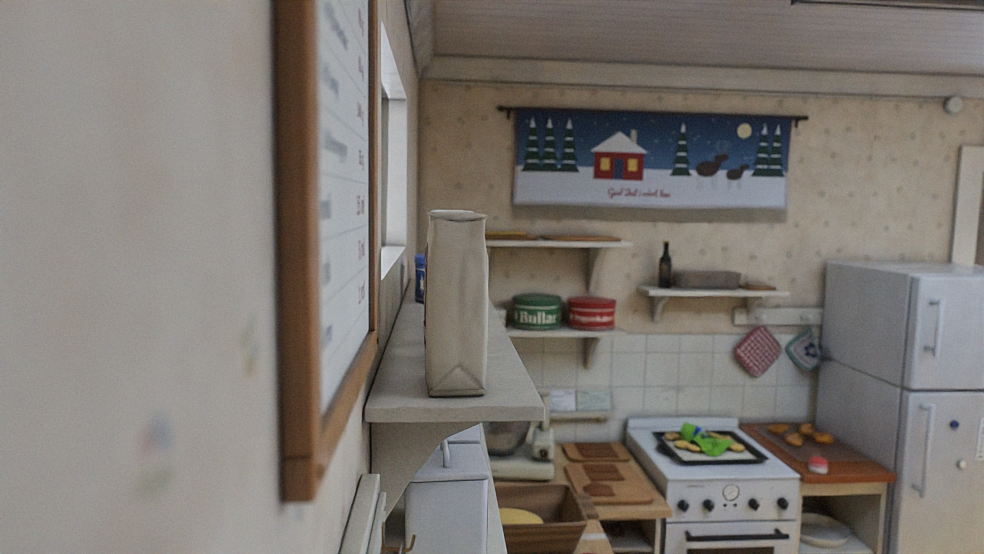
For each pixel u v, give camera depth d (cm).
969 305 245.9
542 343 298.5
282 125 37.1
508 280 294.8
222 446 28.8
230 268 29.7
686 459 263.7
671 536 251.3
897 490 254.6
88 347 17.6
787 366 309.7
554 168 289.6
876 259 308.6
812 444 278.9
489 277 294.0
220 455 28.5
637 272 299.5
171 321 23.1
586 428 304.6
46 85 15.6
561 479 263.5
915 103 302.0
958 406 250.1
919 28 222.4
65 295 16.5
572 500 219.9
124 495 19.8
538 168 288.6
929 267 278.0
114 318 19.1
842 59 270.8
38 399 15.5
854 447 281.0
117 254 19.2
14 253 14.5
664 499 247.4
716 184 296.9
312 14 37.3
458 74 282.0
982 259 502.1
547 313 275.4
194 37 25.1
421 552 97.8
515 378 97.5
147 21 21.0
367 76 73.7
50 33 15.8
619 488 251.8
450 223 85.2
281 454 39.2
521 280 295.3
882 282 264.3
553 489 228.1
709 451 269.0
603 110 287.9
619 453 287.2
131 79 20.0
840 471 255.9
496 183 289.7
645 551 264.7
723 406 309.2
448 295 85.3
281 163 37.3
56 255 16.1
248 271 32.5
